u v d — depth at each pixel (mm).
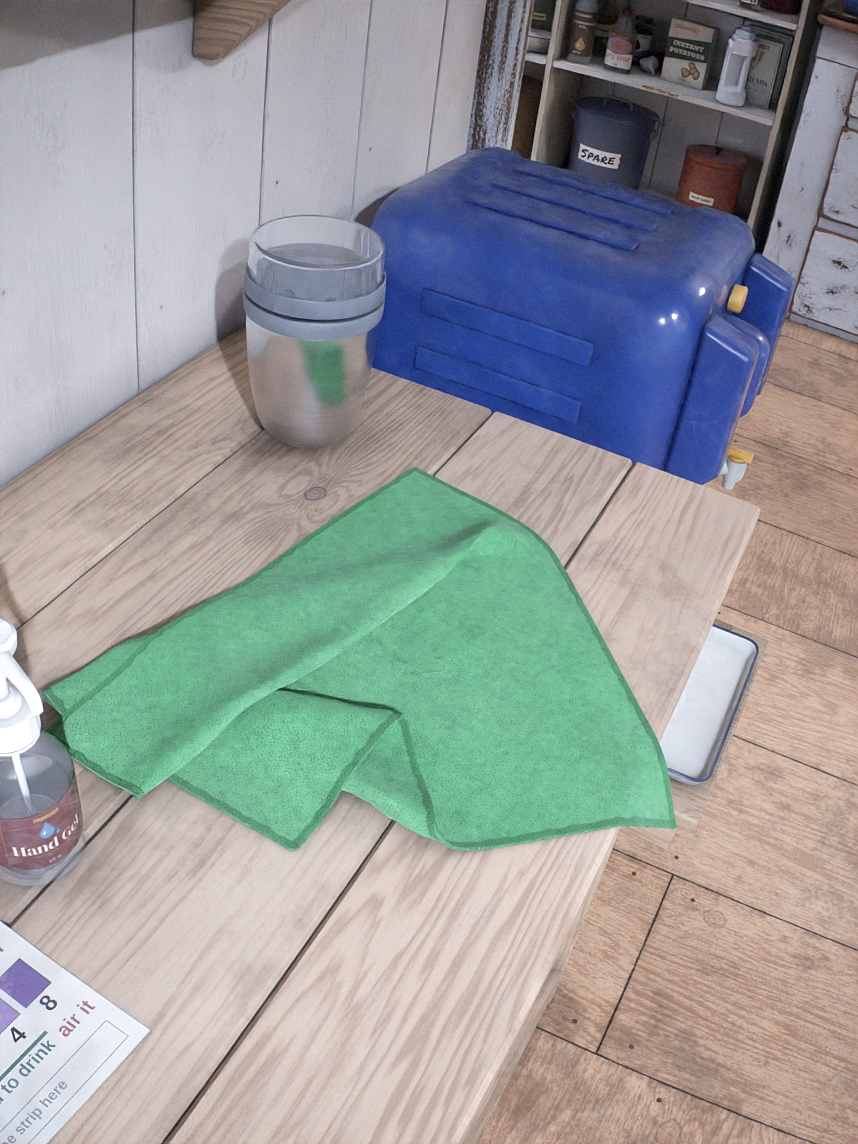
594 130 3413
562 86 3481
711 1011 1381
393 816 593
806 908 1528
